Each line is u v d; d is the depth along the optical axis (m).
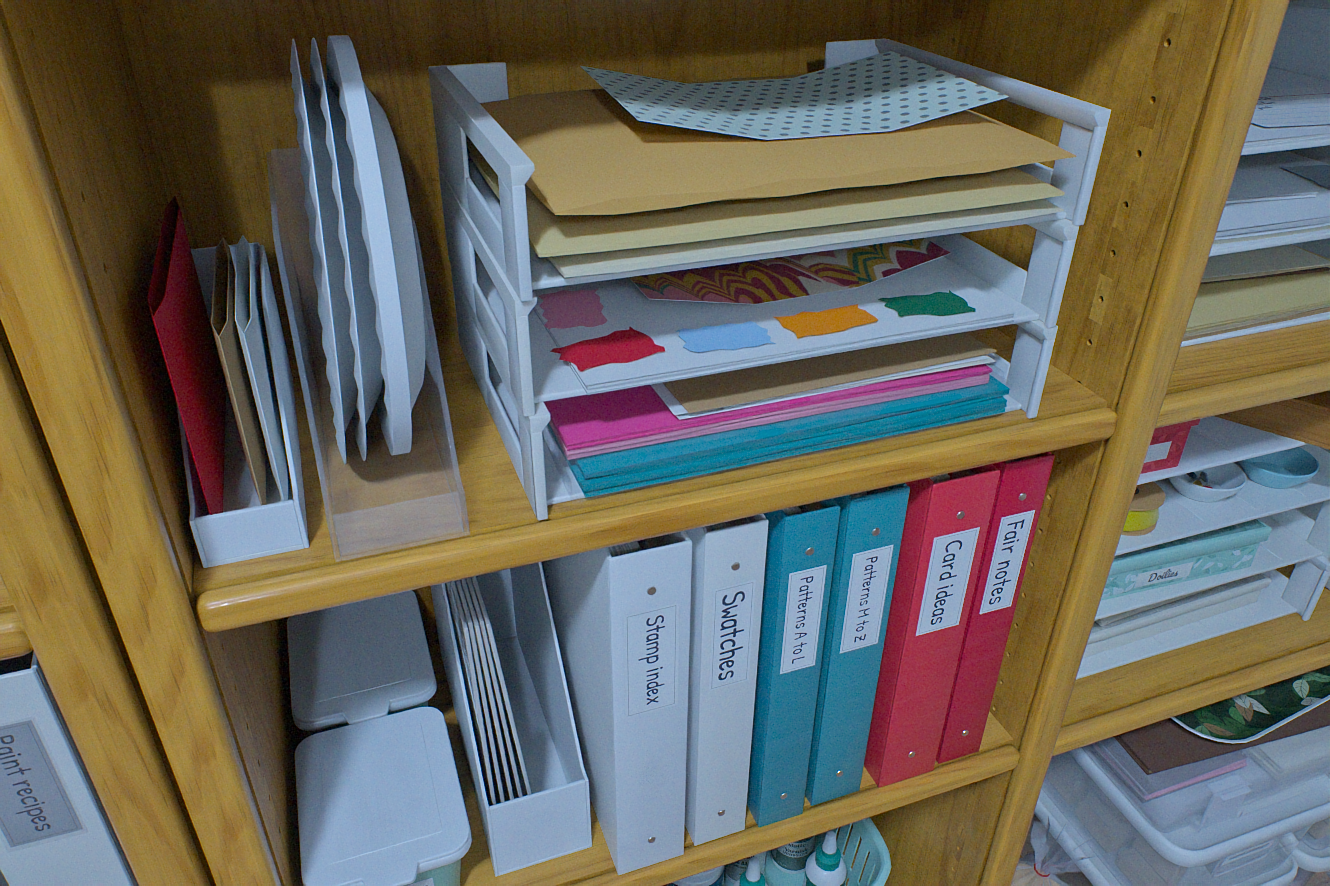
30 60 0.370
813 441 0.593
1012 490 0.671
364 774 0.703
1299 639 0.942
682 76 0.739
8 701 0.481
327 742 0.728
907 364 0.616
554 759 0.809
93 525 0.430
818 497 0.589
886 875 1.023
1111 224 0.632
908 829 1.047
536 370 0.544
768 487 0.574
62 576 0.437
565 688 0.718
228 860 0.556
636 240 0.480
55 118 0.391
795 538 0.614
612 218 0.497
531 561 0.538
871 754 0.791
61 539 0.430
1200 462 0.804
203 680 0.492
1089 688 0.885
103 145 0.478
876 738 0.778
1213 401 0.676
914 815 1.028
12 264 0.368
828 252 0.678
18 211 0.360
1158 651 0.921
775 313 0.600
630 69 0.723
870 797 0.783
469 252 0.590
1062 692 0.784
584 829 0.729
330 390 0.666
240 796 0.537
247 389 0.526
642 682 0.627
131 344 0.456
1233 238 0.702
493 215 0.506
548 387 0.527
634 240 0.480
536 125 0.556
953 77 0.590
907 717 0.755
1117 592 0.873
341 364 0.490
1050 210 0.563
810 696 0.698
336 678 0.783
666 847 0.725
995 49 0.705
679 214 0.504
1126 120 0.606
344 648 0.811
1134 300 0.625
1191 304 0.611
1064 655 0.759
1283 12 0.522
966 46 0.735
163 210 0.633
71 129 0.416
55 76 0.405
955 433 0.626
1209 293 0.783
